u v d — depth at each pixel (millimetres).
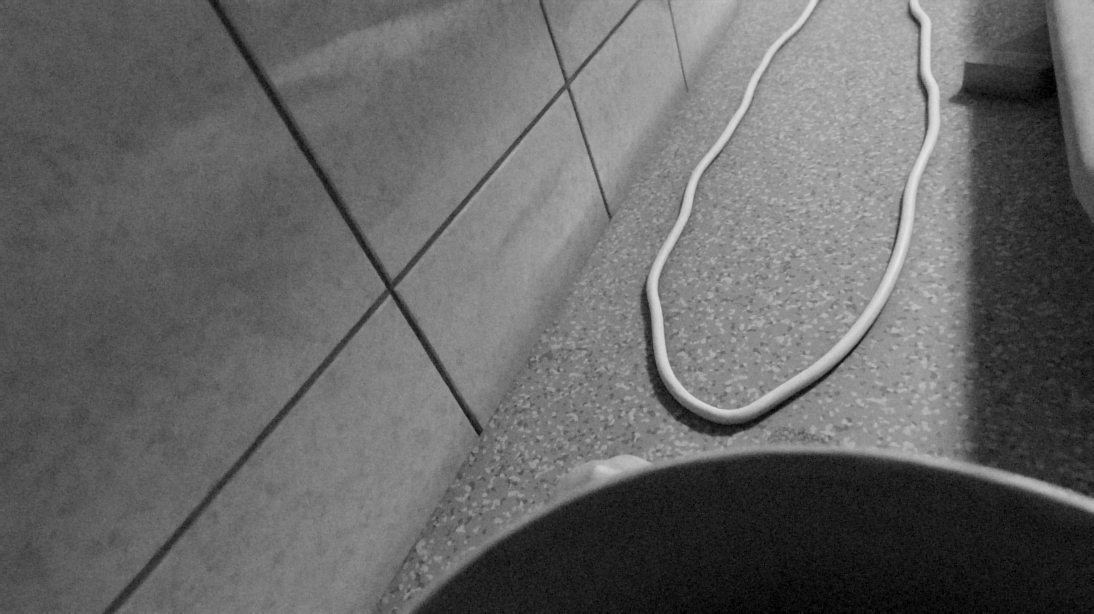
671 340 339
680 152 486
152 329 203
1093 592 109
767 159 439
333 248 261
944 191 355
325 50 252
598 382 334
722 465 132
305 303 251
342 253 265
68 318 183
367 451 283
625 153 488
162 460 208
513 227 368
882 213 358
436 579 133
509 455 316
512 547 137
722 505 140
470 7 324
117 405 195
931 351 280
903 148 397
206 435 220
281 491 247
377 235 281
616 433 304
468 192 332
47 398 180
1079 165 230
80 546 189
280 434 245
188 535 217
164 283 205
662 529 145
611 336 357
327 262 259
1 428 172
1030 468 230
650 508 141
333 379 265
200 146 212
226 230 222
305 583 259
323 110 253
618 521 143
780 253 362
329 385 263
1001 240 315
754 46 589
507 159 360
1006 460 235
